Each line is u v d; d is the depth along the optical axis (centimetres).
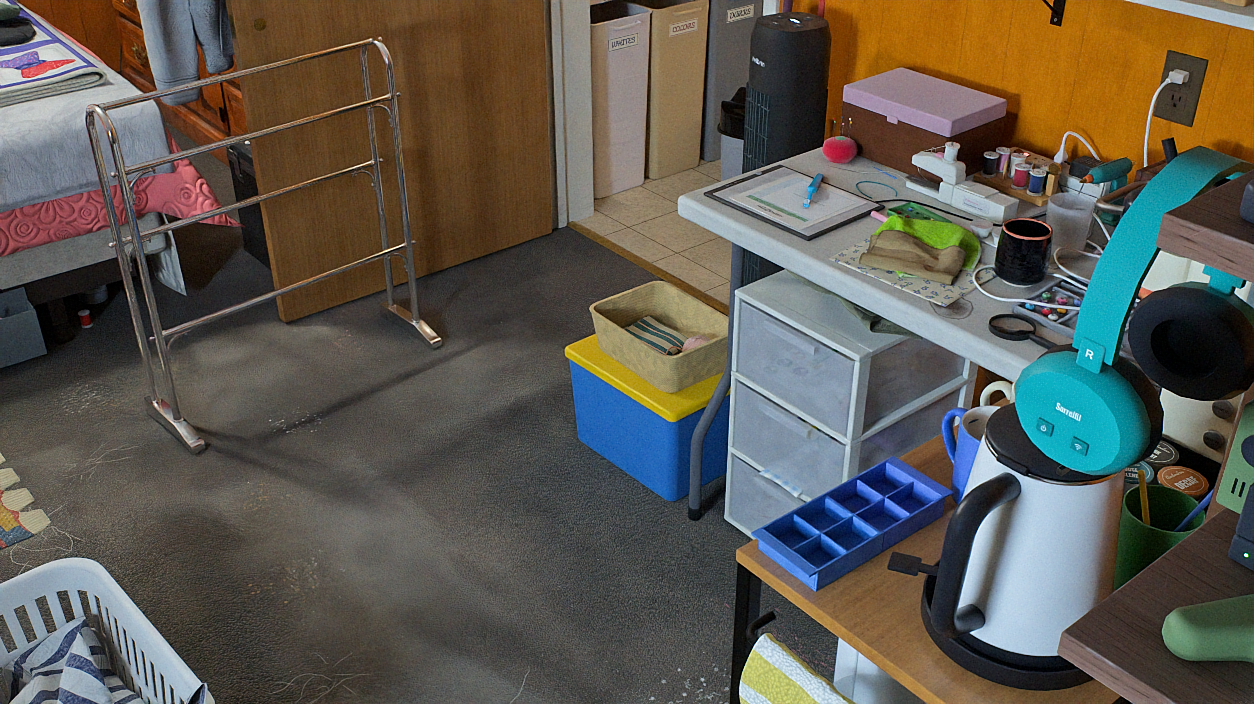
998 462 105.9
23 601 205.2
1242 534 79.2
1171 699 70.6
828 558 126.0
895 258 193.7
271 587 240.4
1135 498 120.7
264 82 296.0
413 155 331.1
